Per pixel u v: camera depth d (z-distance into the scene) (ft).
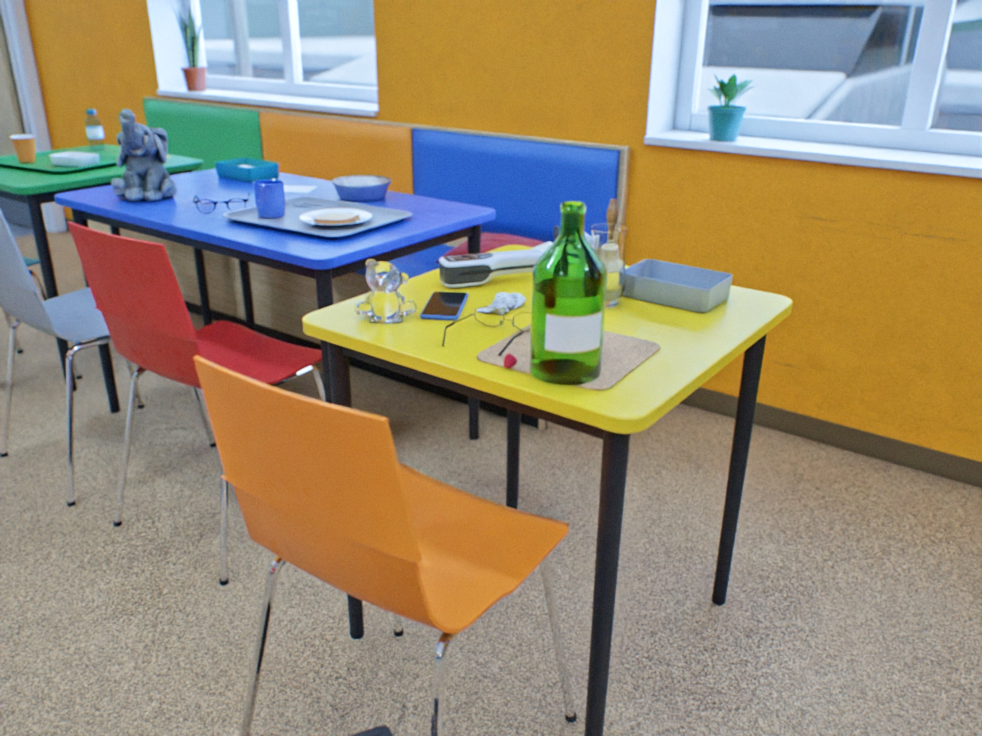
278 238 6.805
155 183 8.088
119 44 14.011
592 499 7.707
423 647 5.887
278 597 6.378
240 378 3.551
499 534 4.612
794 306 8.501
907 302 7.843
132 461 8.290
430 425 9.070
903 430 8.231
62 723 5.232
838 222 7.992
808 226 8.171
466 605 4.057
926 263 7.642
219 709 5.348
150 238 12.248
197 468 8.173
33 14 15.308
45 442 8.641
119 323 6.387
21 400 9.569
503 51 9.617
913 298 7.801
